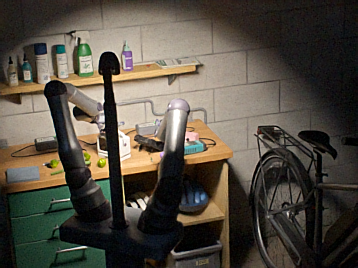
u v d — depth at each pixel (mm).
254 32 4108
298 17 4158
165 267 4073
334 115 4439
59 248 3594
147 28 3919
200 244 4279
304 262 3692
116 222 3043
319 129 4440
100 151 3696
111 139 2914
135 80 3994
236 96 4204
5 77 3782
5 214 4025
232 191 4401
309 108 4372
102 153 3694
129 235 2984
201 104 4156
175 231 3016
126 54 3832
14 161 3694
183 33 3988
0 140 3879
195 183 3966
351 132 4514
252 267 4261
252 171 4397
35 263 3598
